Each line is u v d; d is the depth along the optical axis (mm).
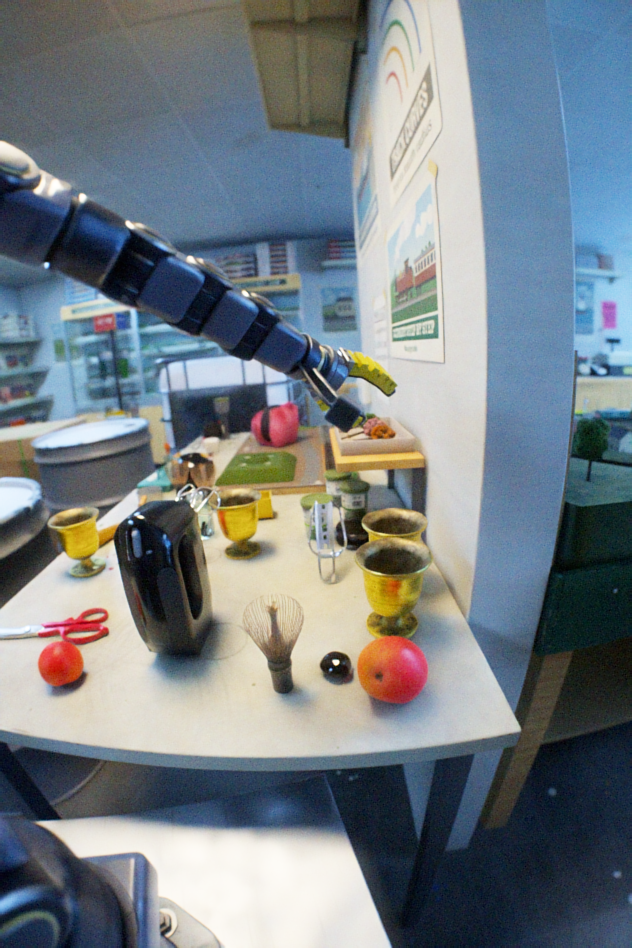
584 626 519
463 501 533
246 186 2526
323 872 303
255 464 1119
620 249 3924
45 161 1657
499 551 492
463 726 347
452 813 422
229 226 3405
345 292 4245
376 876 716
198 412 2804
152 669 450
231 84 1346
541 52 309
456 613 525
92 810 866
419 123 504
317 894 282
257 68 886
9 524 815
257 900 276
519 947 511
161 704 396
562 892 597
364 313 1395
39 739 338
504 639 537
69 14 790
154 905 174
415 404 772
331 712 383
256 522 722
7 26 756
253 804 381
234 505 759
